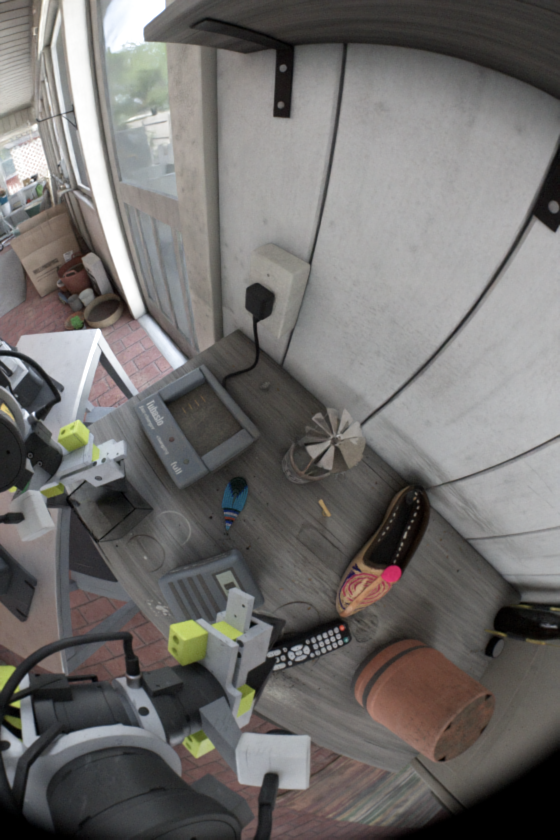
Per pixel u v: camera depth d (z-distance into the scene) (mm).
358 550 241
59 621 157
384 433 307
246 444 316
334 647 126
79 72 405
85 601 536
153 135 507
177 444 312
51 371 505
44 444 172
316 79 118
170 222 692
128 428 372
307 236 254
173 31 73
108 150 765
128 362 1411
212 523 283
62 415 435
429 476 252
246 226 325
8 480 92
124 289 1409
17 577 183
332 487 312
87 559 502
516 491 116
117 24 225
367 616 162
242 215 317
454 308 153
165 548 254
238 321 499
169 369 1386
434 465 238
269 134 199
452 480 220
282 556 249
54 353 541
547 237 54
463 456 190
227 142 247
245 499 304
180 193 359
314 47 91
